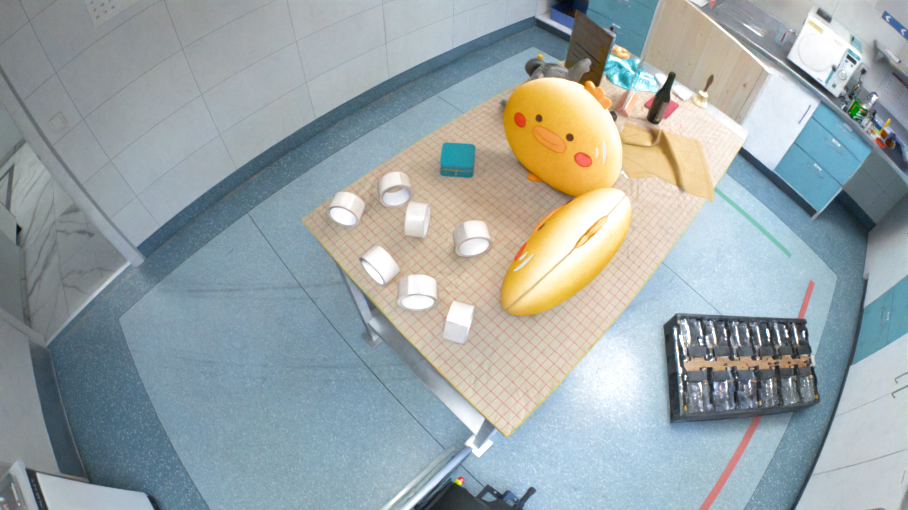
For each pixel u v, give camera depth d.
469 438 1.691
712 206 2.432
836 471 1.252
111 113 1.387
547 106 1.025
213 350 1.817
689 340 1.806
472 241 1.119
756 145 2.521
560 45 3.298
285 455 1.596
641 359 1.899
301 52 2.067
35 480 0.677
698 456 1.639
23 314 1.675
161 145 1.742
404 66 2.749
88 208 1.535
